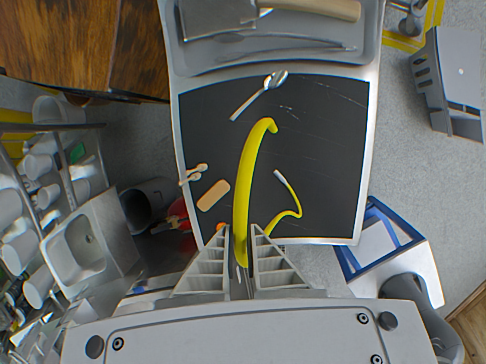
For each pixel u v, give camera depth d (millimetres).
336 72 135
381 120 611
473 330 1689
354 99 206
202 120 225
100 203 335
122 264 542
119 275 544
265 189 414
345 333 53
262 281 83
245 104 207
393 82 330
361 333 54
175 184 865
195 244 651
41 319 511
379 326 56
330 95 201
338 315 54
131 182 741
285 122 269
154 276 539
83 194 519
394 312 60
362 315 56
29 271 368
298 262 1475
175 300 64
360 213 476
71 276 508
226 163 342
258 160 348
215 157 323
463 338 1788
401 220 776
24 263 256
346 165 367
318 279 1613
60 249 394
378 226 1025
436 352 596
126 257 556
